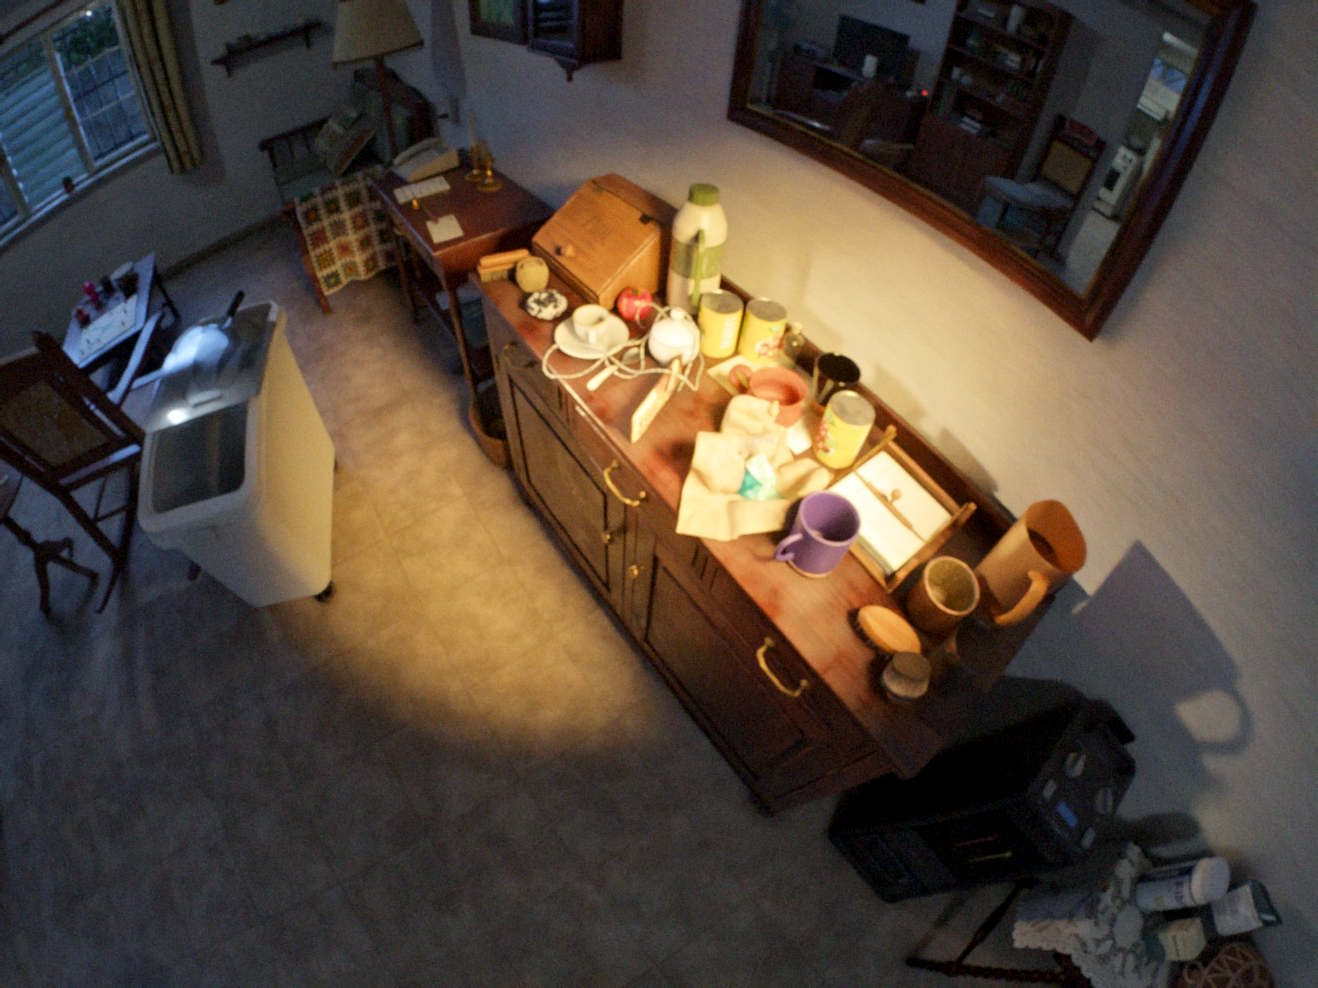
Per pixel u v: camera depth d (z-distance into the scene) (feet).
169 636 4.813
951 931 3.746
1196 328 1.473
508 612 5.417
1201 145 1.068
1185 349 1.554
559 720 4.847
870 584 2.611
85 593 4.901
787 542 2.406
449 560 5.695
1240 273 1.206
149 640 4.740
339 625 5.167
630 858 4.183
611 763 4.655
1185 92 1.013
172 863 3.464
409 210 5.304
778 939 3.796
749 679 3.235
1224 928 1.510
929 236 2.393
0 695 3.815
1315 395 1.084
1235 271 1.221
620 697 5.010
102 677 4.366
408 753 4.532
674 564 3.345
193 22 5.671
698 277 3.170
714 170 3.356
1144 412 1.840
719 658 3.482
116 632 4.708
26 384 2.875
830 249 2.962
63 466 3.885
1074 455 2.256
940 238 2.348
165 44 5.323
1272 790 1.536
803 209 2.960
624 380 3.297
